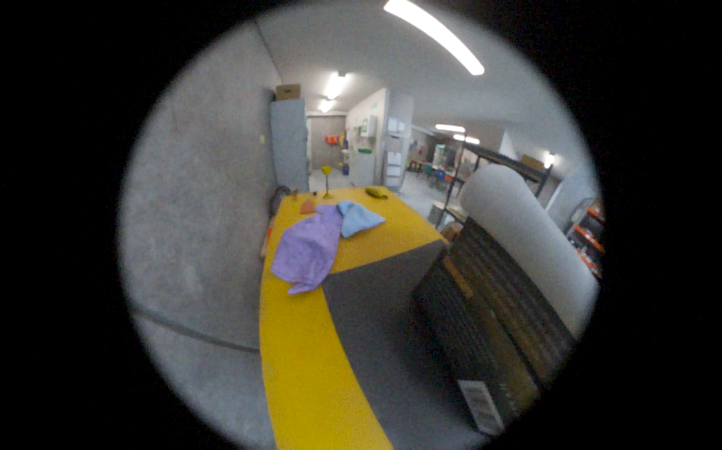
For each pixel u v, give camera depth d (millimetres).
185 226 193
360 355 163
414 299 253
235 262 504
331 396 101
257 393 200
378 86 1429
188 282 175
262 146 903
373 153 2596
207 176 290
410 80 1032
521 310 53
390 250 375
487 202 74
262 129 816
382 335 194
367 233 427
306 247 318
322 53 537
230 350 233
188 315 134
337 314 223
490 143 2403
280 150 1264
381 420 68
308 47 407
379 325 210
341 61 723
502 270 81
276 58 435
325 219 447
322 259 312
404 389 109
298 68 737
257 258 799
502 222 62
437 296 185
